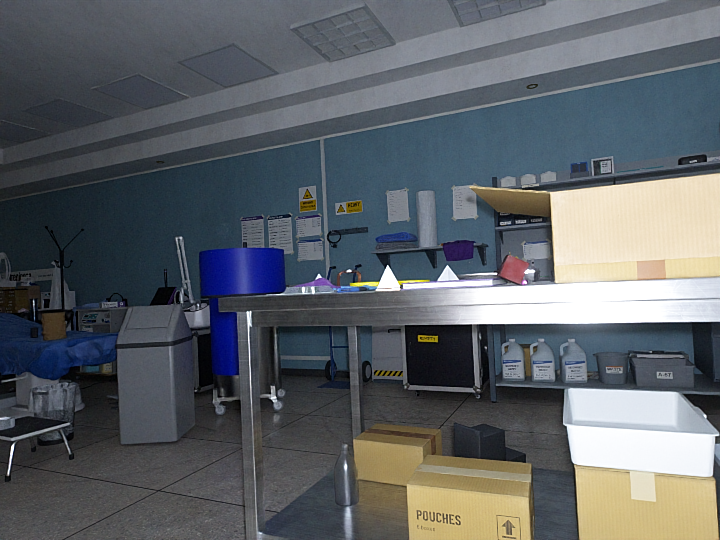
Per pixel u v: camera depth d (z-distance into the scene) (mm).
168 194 5765
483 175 4224
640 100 3728
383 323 1168
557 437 2706
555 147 3981
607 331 3822
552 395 3665
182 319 3120
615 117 3799
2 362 3559
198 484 2285
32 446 2895
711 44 3288
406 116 4418
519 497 1127
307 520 1386
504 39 3510
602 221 953
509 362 3593
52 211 6660
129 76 4199
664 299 890
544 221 3759
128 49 3754
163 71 4152
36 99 4602
